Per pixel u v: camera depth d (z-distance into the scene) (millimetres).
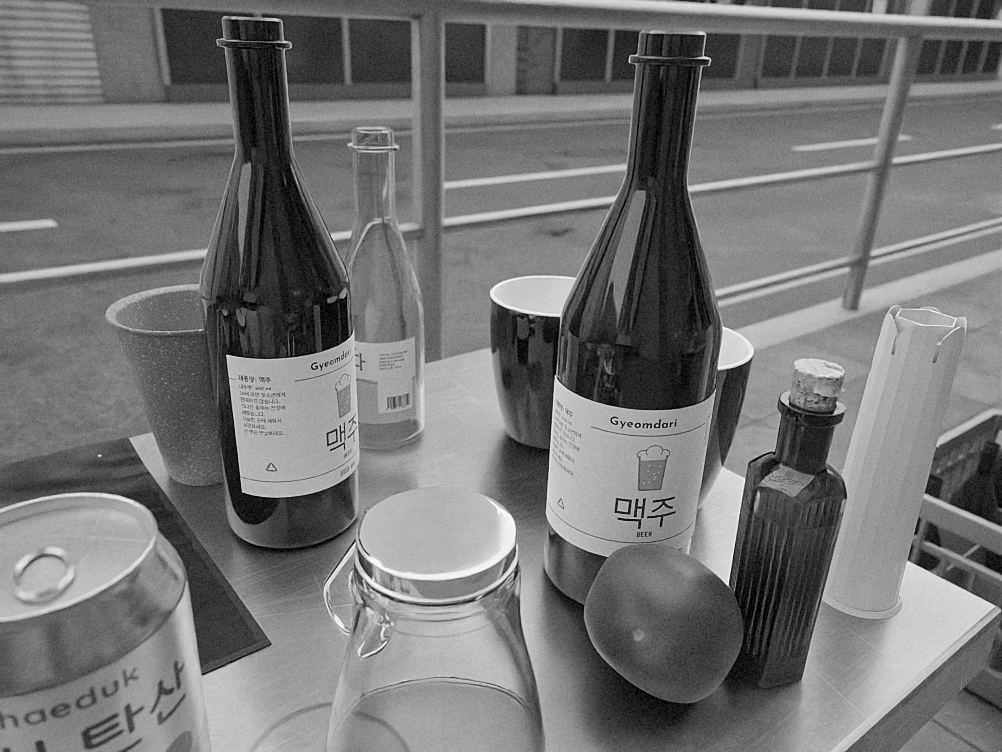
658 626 300
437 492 286
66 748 197
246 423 377
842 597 380
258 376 366
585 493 349
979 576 1109
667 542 355
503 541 259
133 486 461
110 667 197
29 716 190
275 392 370
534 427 505
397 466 493
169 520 430
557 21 1617
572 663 343
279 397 371
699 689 302
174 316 477
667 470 338
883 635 366
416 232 1580
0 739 191
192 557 401
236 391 372
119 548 216
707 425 347
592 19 1663
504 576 255
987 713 1131
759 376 2235
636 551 323
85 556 212
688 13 1825
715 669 302
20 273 1190
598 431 334
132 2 1153
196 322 483
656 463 335
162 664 212
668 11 1786
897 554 366
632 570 314
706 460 421
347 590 382
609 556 331
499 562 250
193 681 230
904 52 2491
